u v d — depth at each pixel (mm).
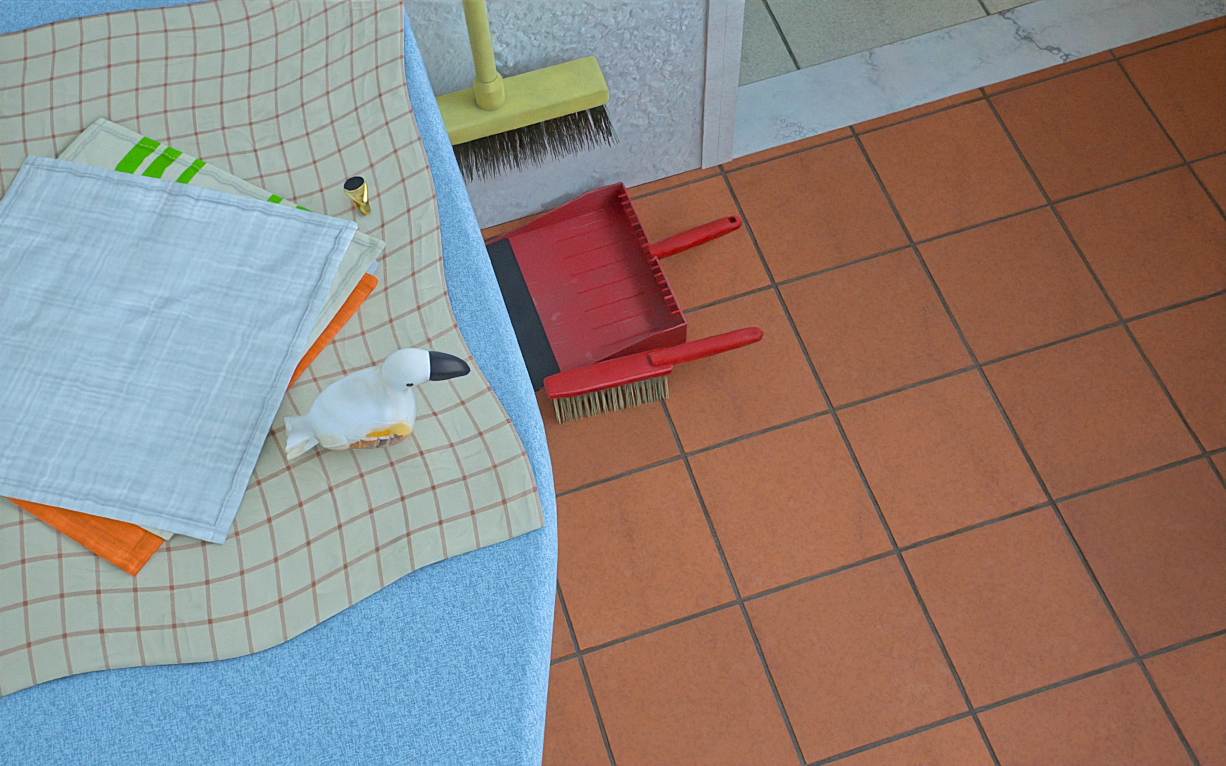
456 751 594
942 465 1616
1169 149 1834
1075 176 1818
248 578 636
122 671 618
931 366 1683
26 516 656
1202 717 1463
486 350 695
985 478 1606
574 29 1541
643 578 1558
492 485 652
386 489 657
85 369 690
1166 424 1633
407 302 708
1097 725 1462
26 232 733
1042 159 1834
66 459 666
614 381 1620
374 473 661
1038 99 1885
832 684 1490
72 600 635
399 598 630
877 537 1573
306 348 693
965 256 1762
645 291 1748
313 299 707
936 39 1946
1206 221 1775
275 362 688
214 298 709
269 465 665
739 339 1625
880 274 1753
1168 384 1660
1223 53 1911
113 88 788
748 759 1454
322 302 706
